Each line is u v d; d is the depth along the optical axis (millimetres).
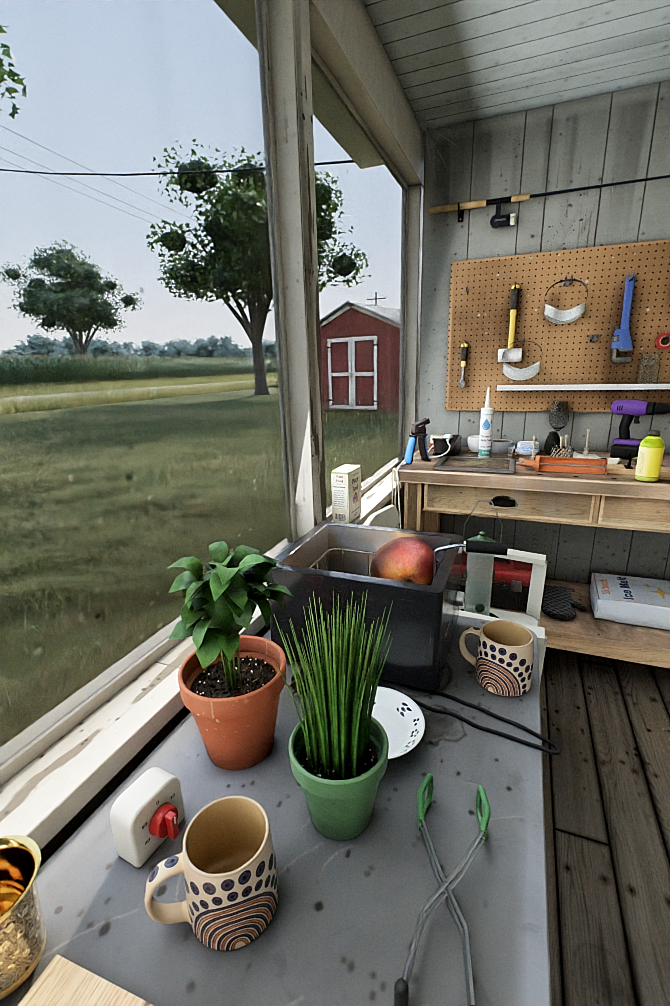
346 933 461
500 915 473
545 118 1844
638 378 1949
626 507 1632
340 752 535
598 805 1387
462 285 2096
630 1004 958
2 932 394
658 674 1953
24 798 564
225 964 440
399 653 778
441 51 1498
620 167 1801
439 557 968
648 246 1818
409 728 704
